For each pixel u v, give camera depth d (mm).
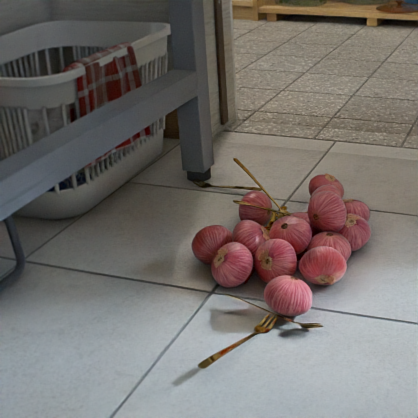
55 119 1383
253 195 1195
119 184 1376
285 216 1106
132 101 1133
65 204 1238
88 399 822
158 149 1521
